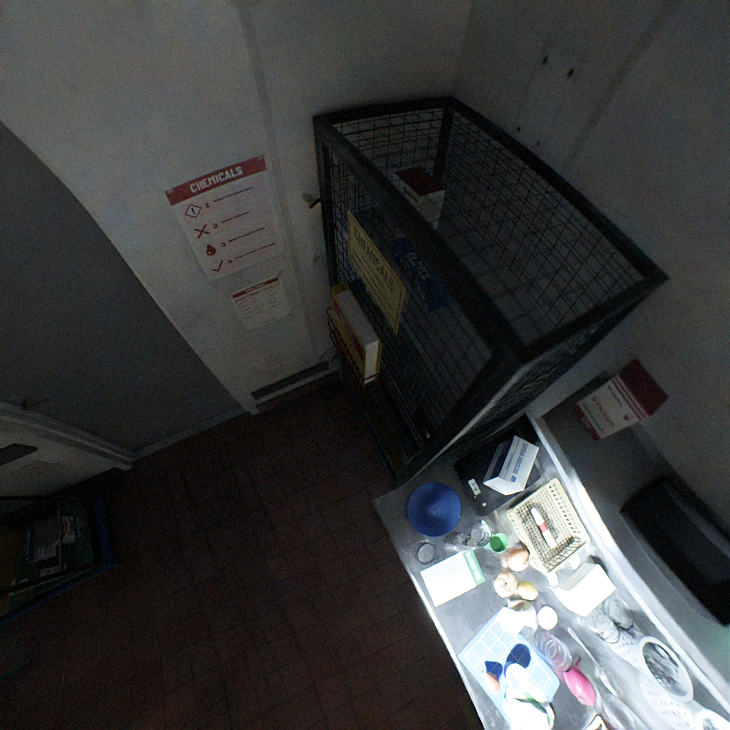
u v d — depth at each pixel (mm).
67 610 1704
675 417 666
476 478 1226
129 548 1868
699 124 472
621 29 512
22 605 1591
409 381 1284
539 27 609
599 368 863
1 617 1575
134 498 2018
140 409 1792
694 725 822
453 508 1173
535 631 987
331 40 663
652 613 931
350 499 2067
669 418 681
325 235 1203
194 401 2012
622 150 563
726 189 471
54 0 492
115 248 960
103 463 1870
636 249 593
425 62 791
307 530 1979
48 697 1559
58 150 611
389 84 815
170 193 819
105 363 1357
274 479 2117
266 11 579
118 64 553
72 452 1599
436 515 1191
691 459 664
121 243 860
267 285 1344
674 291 578
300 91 742
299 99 760
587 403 769
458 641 985
